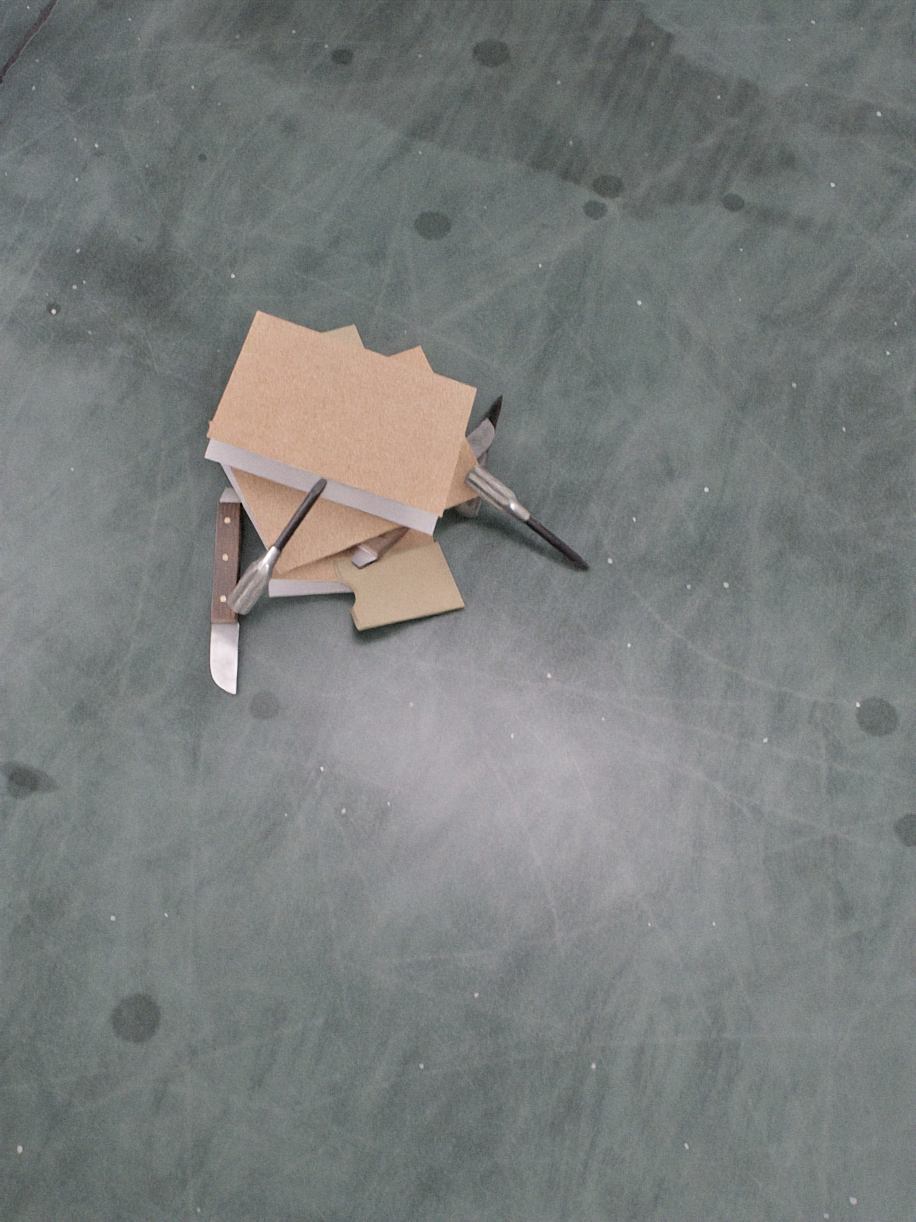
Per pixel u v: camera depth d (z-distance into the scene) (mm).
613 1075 788
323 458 870
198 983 807
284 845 842
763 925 824
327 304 1007
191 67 1101
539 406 972
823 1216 758
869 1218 758
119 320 1000
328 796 854
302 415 882
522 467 952
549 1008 803
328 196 1048
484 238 1033
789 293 1014
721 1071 789
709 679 888
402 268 1021
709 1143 773
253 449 860
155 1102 780
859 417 971
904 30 1123
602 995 806
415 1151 771
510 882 833
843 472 952
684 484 947
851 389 980
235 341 993
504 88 1094
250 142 1069
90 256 1023
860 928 823
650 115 1084
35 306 1004
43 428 962
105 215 1039
